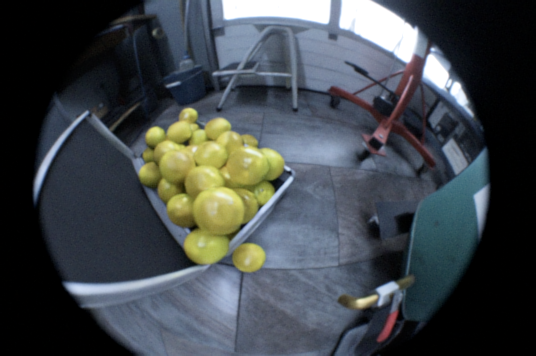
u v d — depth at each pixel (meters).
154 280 0.068
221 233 0.151
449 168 0.222
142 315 0.125
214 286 0.239
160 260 0.120
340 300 0.110
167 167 0.191
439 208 0.086
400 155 0.475
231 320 0.184
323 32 0.341
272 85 0.790
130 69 0.470
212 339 0.132
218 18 0.285
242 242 0.305
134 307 0.135
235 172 0.202
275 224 0.329
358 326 0.117
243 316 0.193
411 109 0.530
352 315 0.160
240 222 0.161
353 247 0.281
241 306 0.211
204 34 0.370
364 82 0.588
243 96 0.725
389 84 0.501
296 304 0.211
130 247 0.092
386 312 0.083
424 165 0.361
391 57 0.289
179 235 0.211
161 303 0.181
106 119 0.337
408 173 0.412
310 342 0.123
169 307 0.180
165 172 0.194
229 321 0.181
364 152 0.396
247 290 0.238
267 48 0.519
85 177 0.076
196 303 0.204
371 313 0.120
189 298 0.210
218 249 0.159
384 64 0.376
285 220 0.334
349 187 0.381
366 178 0.399
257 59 0.600
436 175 0.407
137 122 0.686
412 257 0.100
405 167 0.432
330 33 0.332
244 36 0.437
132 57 0.366
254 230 0.321
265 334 0.157
